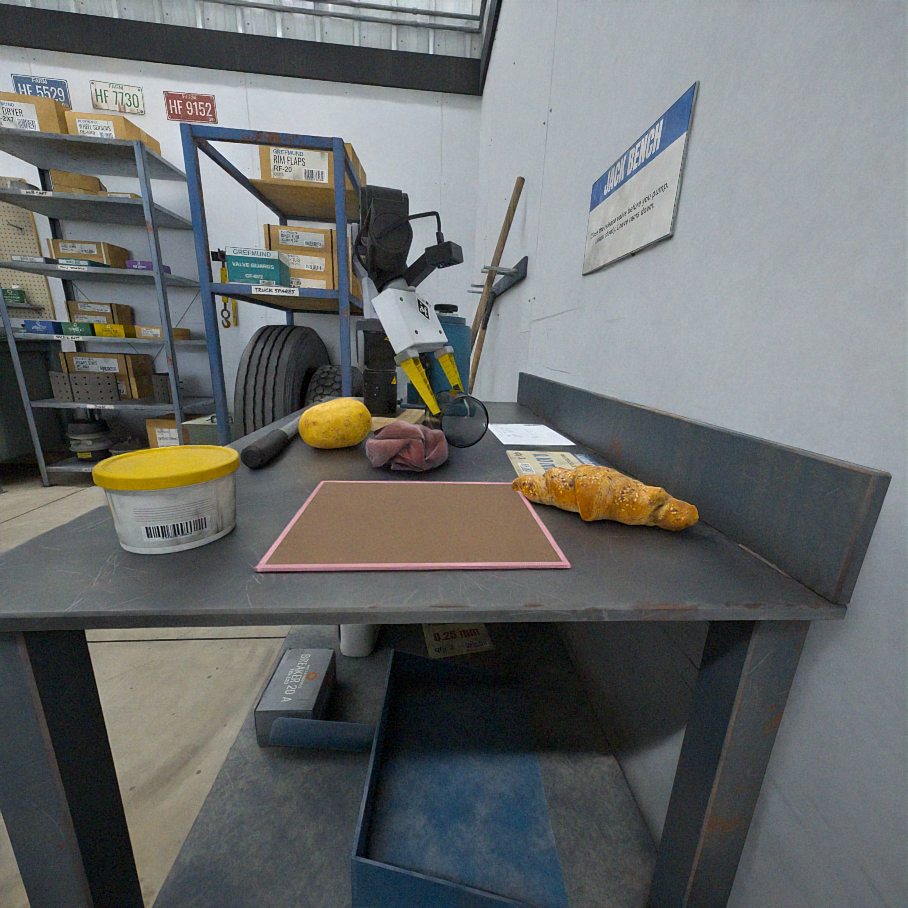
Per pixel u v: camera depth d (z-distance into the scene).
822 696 0.305
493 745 0.544
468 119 2.604
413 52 2.476
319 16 2.402
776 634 0.272
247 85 2.478
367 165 2.630
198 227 1.667
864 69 0.287
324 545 0.297
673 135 0.501
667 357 0.508
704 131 0.451
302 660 0.601
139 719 1.035
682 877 0.342
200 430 2.419
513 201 1.301
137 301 2.742
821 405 0.309
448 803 0.473
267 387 1.914
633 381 0.590
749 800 0.312
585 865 0.427
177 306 2.767
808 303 0.322
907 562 0.254
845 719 0.289
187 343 2.534
